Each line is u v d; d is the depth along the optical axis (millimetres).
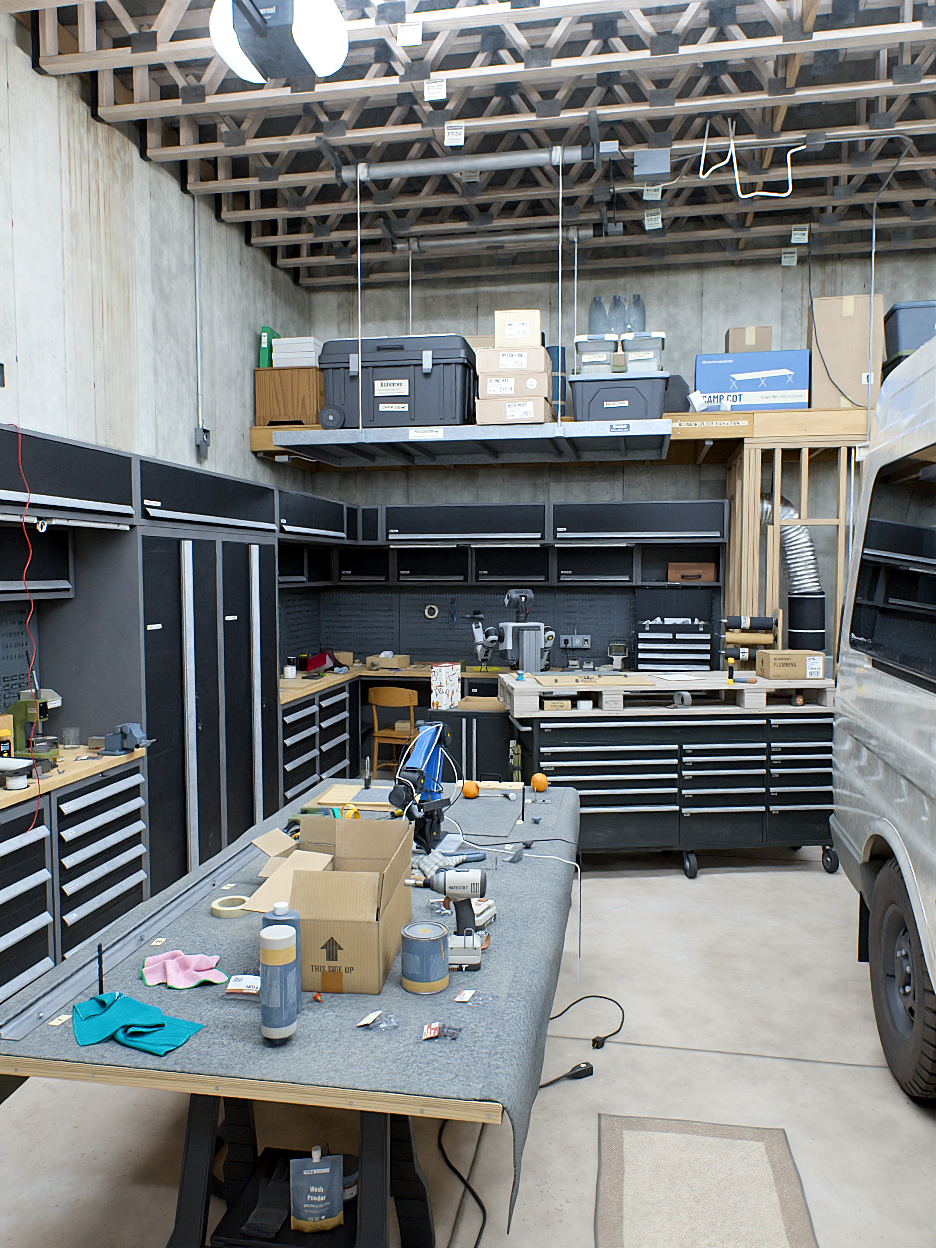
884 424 3687
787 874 5292
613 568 7303
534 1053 2031
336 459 6476
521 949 2323
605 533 6963
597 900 4880
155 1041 1859
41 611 4256
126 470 4046
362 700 8034
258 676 5411
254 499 5382
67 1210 2520
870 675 3460
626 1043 3405
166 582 4396
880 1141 2819
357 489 7935
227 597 5046
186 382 5782
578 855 5650
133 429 5187
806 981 3916
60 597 4114
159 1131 2874
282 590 7156
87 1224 2466
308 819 2865
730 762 5198
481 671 7352
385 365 5351
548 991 2257
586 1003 3720
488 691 7225
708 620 7201
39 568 3970
